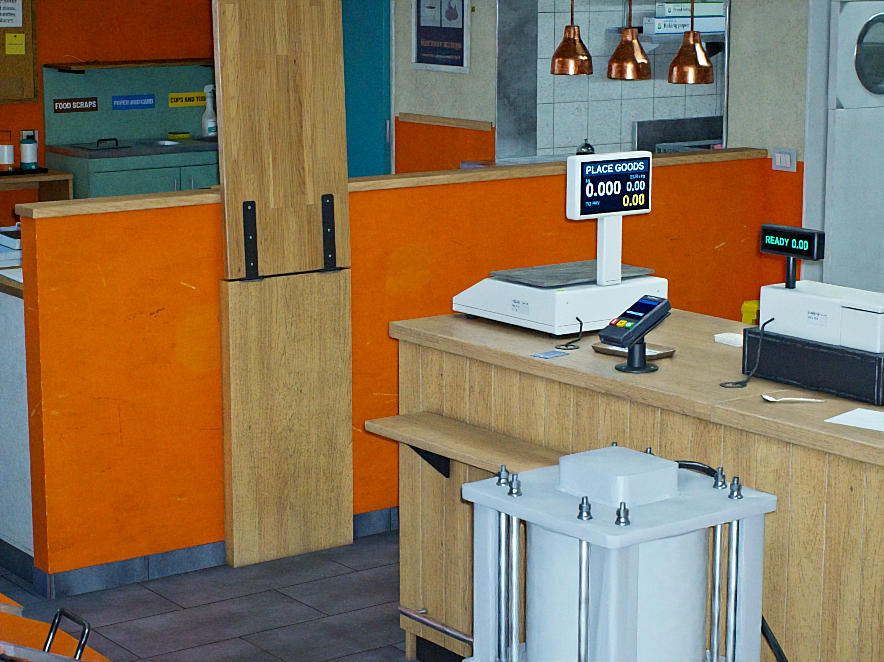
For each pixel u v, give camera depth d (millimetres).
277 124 5985
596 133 9032
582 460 3775
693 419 4280
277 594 5852
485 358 4806
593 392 4541
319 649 5388
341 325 6208
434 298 6483
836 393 4255
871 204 7283
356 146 9344
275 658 5318
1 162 9474
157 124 10141
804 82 7098
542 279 4937
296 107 6019
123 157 9532
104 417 5826
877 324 4167
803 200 7149
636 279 5050
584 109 8968
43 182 9764
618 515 3557
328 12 6054
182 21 10165
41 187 9789
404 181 6328
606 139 9073
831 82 7096
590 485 3721
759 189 7299
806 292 4346
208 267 5960
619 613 3547
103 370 5801
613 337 4464
